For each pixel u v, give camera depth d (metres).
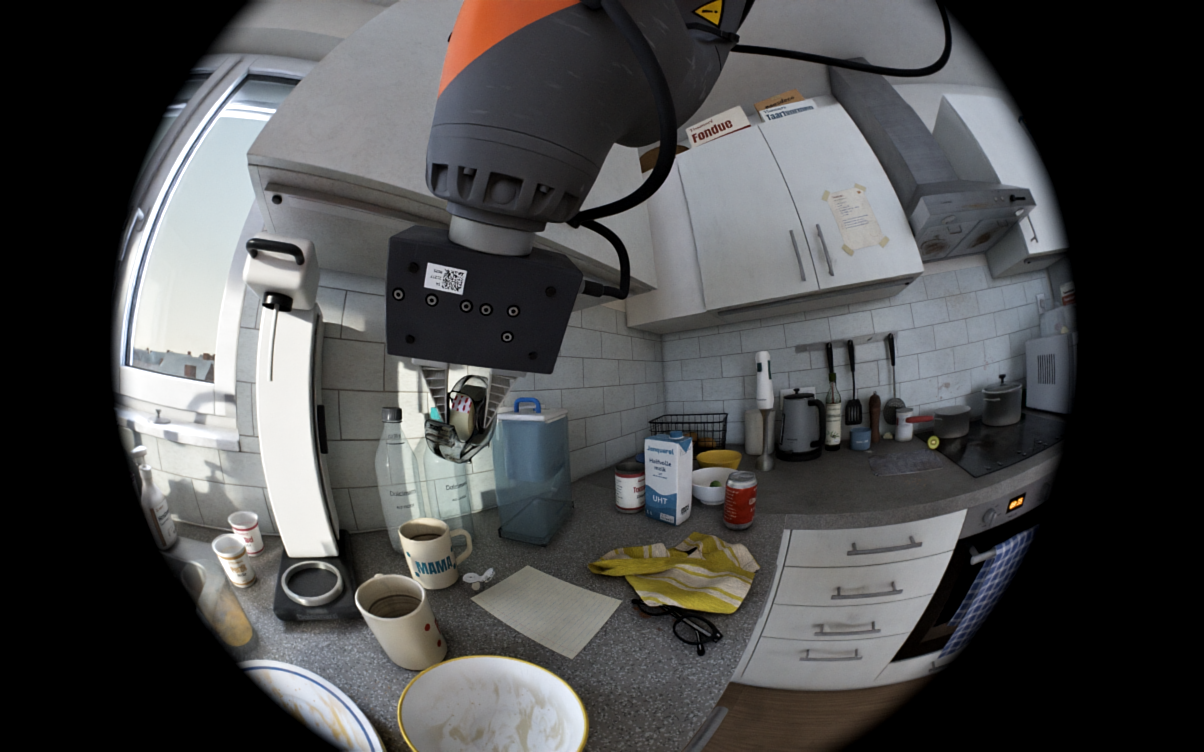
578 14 0.059
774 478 0.613
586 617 0.234
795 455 0.699
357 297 0.423
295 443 0.219
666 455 0.517
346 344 0.399
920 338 0.547
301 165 0.138
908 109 0.311
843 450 0.647
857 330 0.752
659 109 0.081
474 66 0.071
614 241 0.186
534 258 0.157
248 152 0.075
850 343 0.768
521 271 0.149
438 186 0.109
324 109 0.138
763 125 0.733
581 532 0.480
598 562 0.340
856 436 0.611
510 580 0.307
